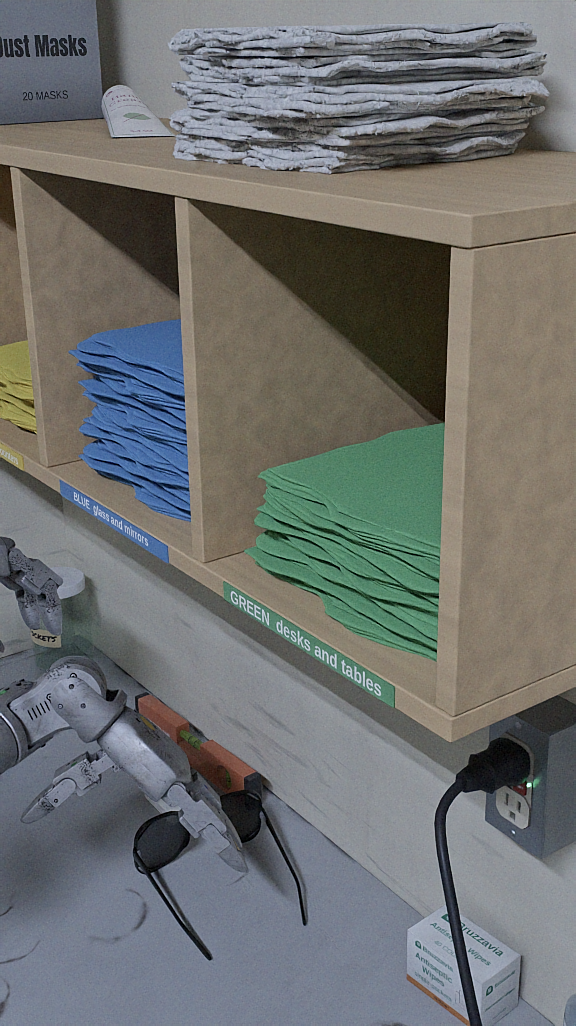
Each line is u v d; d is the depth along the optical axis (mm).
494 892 1035
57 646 1547
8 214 1160
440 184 628
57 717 1026
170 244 996
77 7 1133
